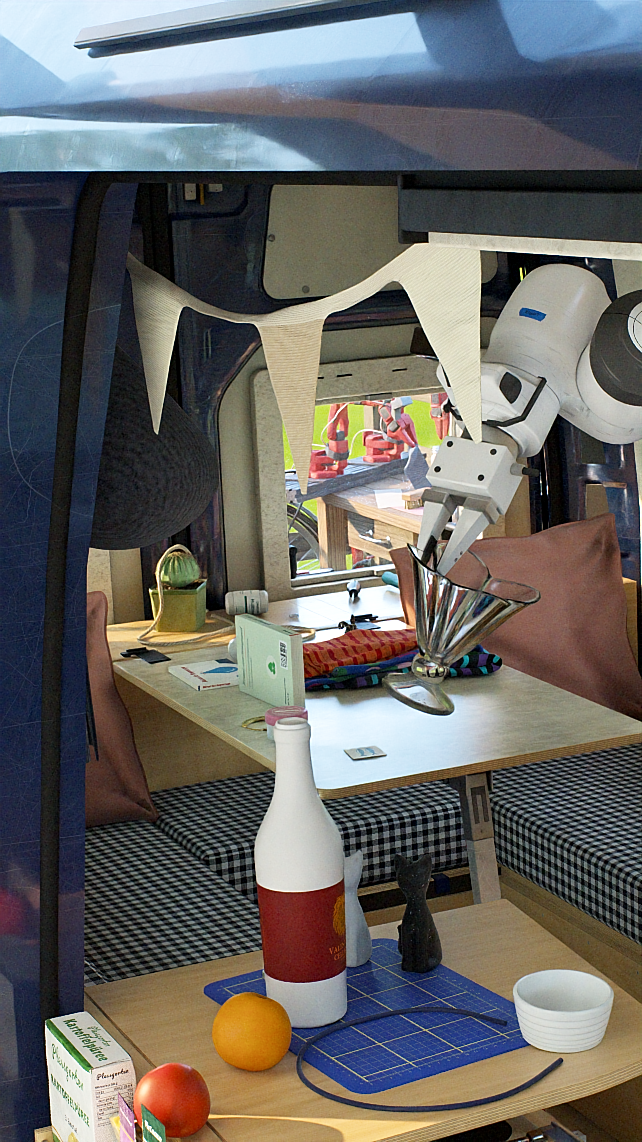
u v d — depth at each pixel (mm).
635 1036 1960
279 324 1761
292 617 3989
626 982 3343
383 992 2080
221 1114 1845
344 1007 2023
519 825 3576
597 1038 1937
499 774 3796
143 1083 1798
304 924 1979
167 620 3932
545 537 4048
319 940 1986
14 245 1896
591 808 3584
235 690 3512
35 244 1904
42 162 1749
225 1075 1921
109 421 2089
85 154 1652
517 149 1058
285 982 1996
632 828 3478
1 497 1928
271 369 1783
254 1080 1908
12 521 1936
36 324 1916
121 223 1933
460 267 1492
